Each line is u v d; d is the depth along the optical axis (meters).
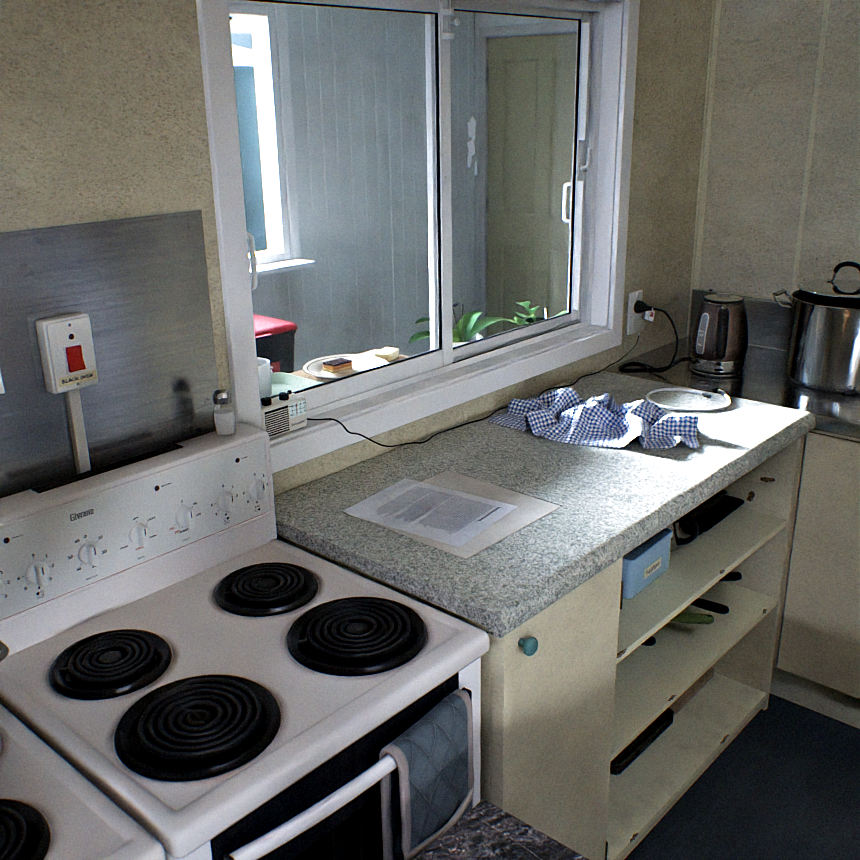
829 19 2.686
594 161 2.675
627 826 2.209
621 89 2.589
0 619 1.444
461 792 1.484
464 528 1.793
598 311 2.819
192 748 1.224
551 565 1.649
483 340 2.533
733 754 2.533
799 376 2.643
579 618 1.713
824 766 2.482
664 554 2.210
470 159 2.342
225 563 1.748
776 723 2.654
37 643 1.500
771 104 2.855
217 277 1.742
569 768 1.813
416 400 2.209
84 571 1.535
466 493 1.950
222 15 1.612
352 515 1.856
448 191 2.255
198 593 1.643
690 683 2.238
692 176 3.014
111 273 1.574
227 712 1.300
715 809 2.340
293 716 1.311
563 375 2.696
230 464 1.714
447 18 2.124
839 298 2.533
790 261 2.940
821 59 2.725
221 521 1.727
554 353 2.603
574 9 2.456
